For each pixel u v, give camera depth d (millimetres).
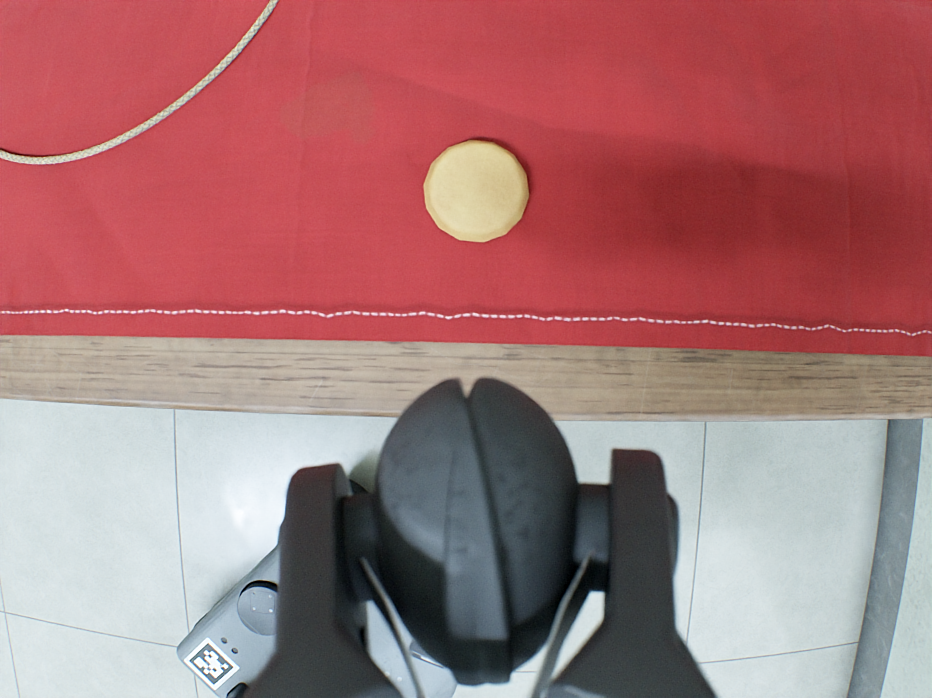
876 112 220
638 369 222
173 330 219
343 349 221
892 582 910
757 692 981
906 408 224
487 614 66
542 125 219
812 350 222
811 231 221
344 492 86
